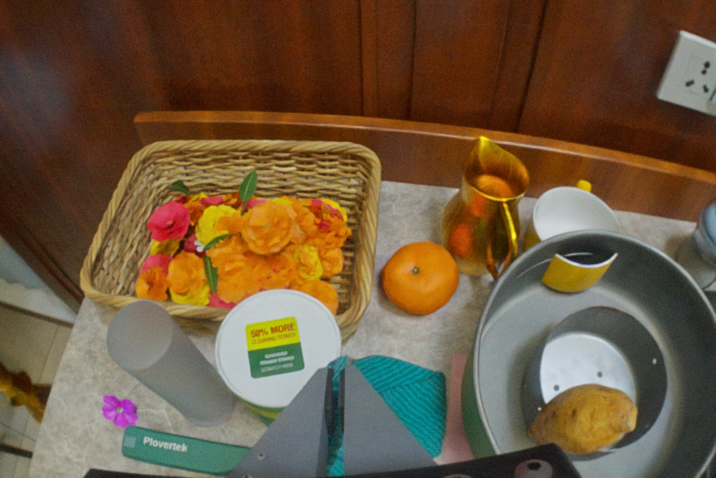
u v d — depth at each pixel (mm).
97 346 428
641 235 472
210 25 432
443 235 439
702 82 341
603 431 252
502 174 410
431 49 412
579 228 462
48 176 701
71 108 555
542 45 384
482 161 412
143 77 500
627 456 333
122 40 454
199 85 504
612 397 258
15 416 1228
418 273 410
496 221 392
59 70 496
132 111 550
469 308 437
